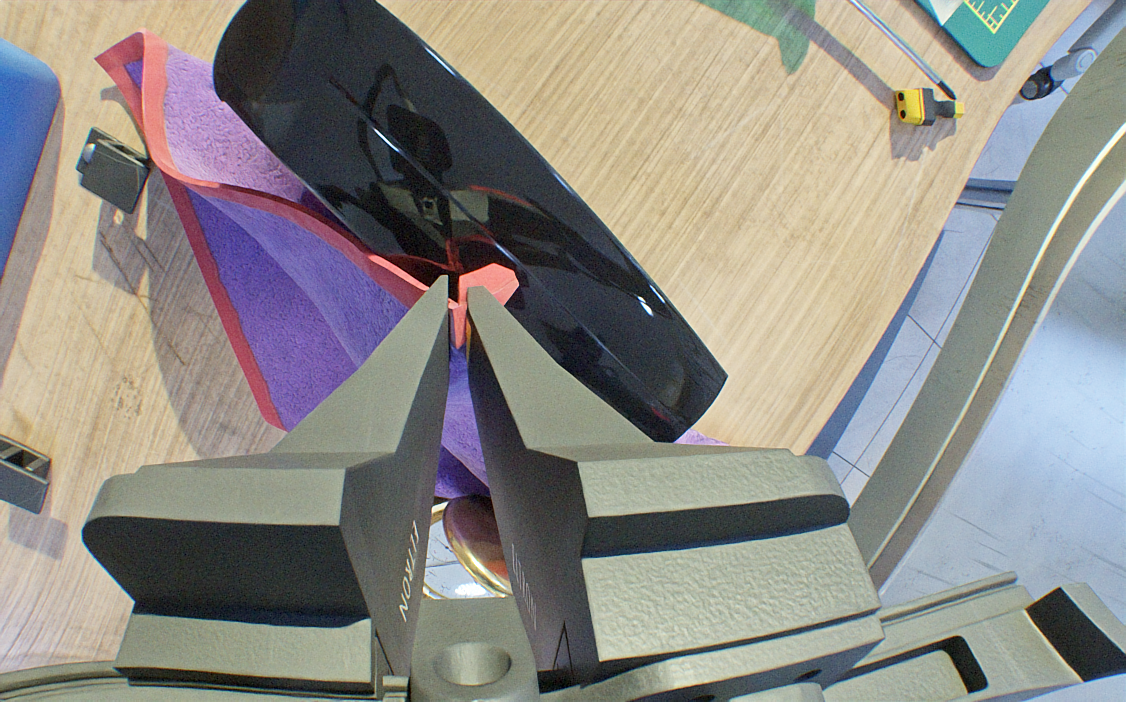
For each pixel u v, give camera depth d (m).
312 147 0.113
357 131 0.114
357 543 0.055
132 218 0.181
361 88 0.110
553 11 0.180
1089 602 0.065
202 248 0.187
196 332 0.198
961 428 0.228
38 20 0.158
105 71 0.161
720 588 0.052
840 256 0.218
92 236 0.181
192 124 0.156
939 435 0.241
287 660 0.053
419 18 0.176
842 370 0.232
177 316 0.195
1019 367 0.208
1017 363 0.208
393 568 0.074
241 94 0.107
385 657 0.066
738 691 0.051
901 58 0.195
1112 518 0.246
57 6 0.158
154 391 0.202
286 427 0.208
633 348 0.153
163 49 0.147
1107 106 0.210
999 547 0.239
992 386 0.218
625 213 0.204
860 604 0.051
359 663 0.054
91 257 0.183
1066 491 0.235
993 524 0.233
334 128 0.112
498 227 0.129
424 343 0.096
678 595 0.052
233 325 0.197
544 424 0.080
